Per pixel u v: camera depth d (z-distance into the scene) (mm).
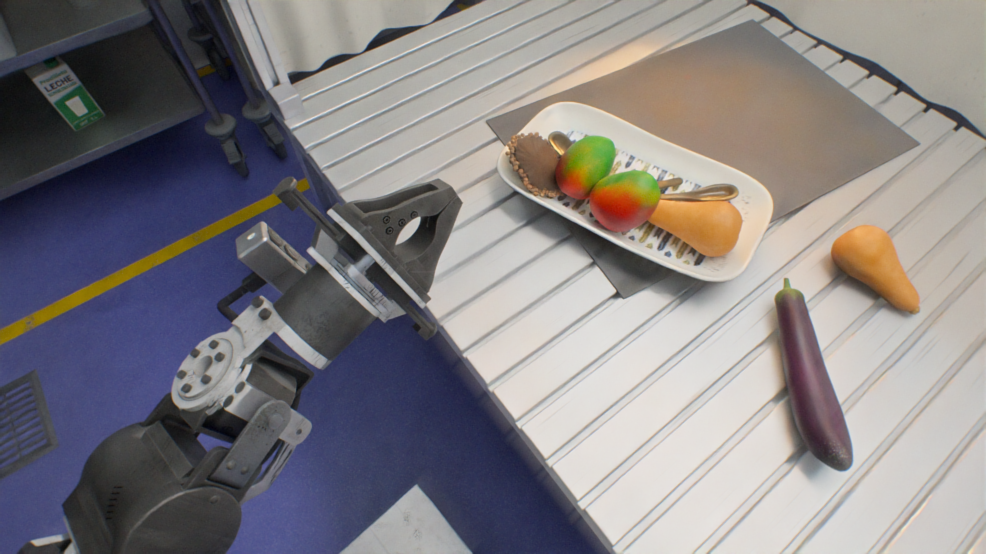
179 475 322
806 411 571
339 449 1330
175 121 1592
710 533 541
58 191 1780
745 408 611
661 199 740
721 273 662
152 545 304
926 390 621
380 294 376
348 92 901
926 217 758
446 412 1380
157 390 1411
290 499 1267
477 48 964
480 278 704
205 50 1964
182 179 1807
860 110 871
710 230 655
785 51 953
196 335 1496
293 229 1694
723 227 649
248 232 400
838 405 572
